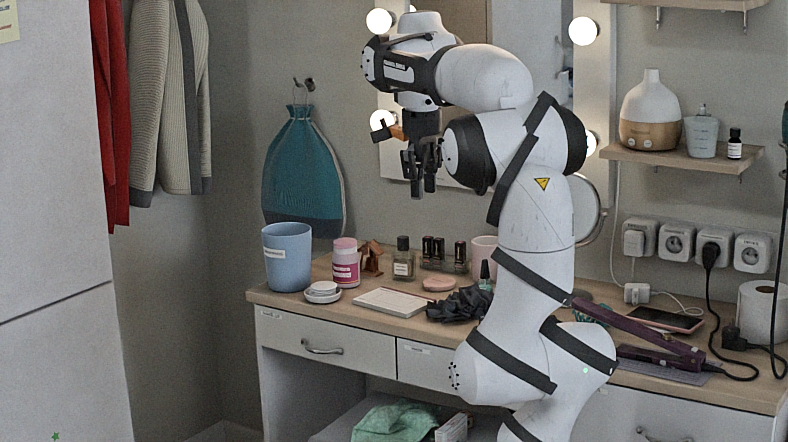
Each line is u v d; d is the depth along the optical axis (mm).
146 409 3031
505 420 1646
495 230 2592
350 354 2338
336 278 2465
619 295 2359
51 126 1984
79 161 2053
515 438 1607
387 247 2750
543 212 1496
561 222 1507
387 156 2674
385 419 2388
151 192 2842
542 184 1496
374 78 1877
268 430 2576
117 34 2639
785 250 2190
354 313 2314
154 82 2740
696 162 2051
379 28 2520
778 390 1852
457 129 1551
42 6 1925
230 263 3130
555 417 1591
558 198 1501
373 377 2878
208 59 2987
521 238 1510
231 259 3123
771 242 2186
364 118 2732
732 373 1936
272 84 2877
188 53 2772
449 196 2644
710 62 2190
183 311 3116
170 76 2775
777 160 2156
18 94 1908
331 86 2767
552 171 1519
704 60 2196
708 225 2273
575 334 1589
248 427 3263
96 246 2118
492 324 1559
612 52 2284
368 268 2558
